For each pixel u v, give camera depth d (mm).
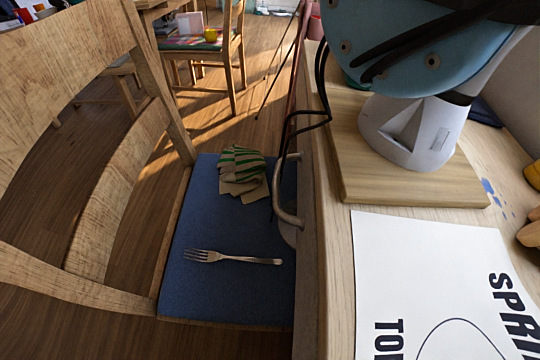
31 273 141
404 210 194
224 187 496
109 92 1657
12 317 586
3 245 119
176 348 636
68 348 563
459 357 107
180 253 399
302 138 352
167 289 356
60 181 1058
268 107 1520
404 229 180
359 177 203
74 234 223
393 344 122
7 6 2084
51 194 999
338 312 140
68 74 204
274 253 406
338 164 214
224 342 661
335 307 142
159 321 689
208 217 450
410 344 120
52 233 860
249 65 1963
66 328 610
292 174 530
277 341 667
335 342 127
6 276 117
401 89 83
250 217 453
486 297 132
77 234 223
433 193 193
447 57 60
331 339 128
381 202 193
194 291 357
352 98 295
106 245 268
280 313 339
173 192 1045
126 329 656
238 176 493
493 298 131
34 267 146
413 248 168
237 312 338
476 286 140
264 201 479
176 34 1213
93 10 217
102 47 251
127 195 328
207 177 516
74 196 1002
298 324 206
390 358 115
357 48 91
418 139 187
